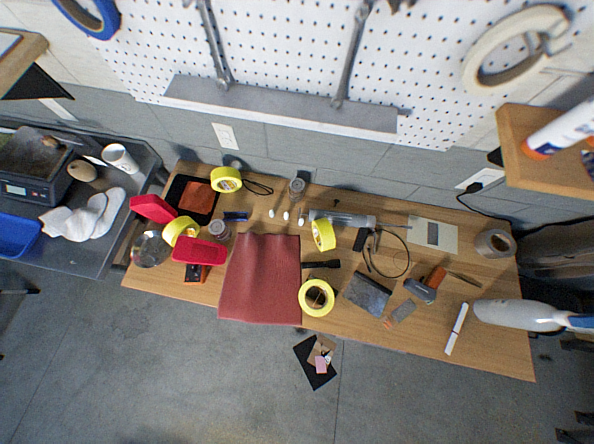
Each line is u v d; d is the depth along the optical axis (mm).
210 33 385
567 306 1115
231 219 811
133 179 903
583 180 372
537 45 329
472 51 336
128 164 856
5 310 1565
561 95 406
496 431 1323
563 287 1546
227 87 476
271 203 864
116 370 1435
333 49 391
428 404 1369
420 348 688
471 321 714
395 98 453
